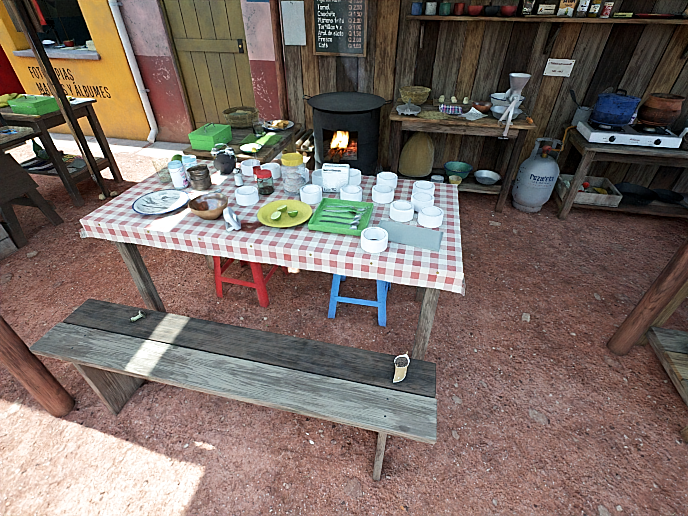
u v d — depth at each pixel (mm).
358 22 2908
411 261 1227
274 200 1584
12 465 1379
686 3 2423
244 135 2310
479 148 3310
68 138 4430
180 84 3887
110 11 3532
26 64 4095
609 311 2053
